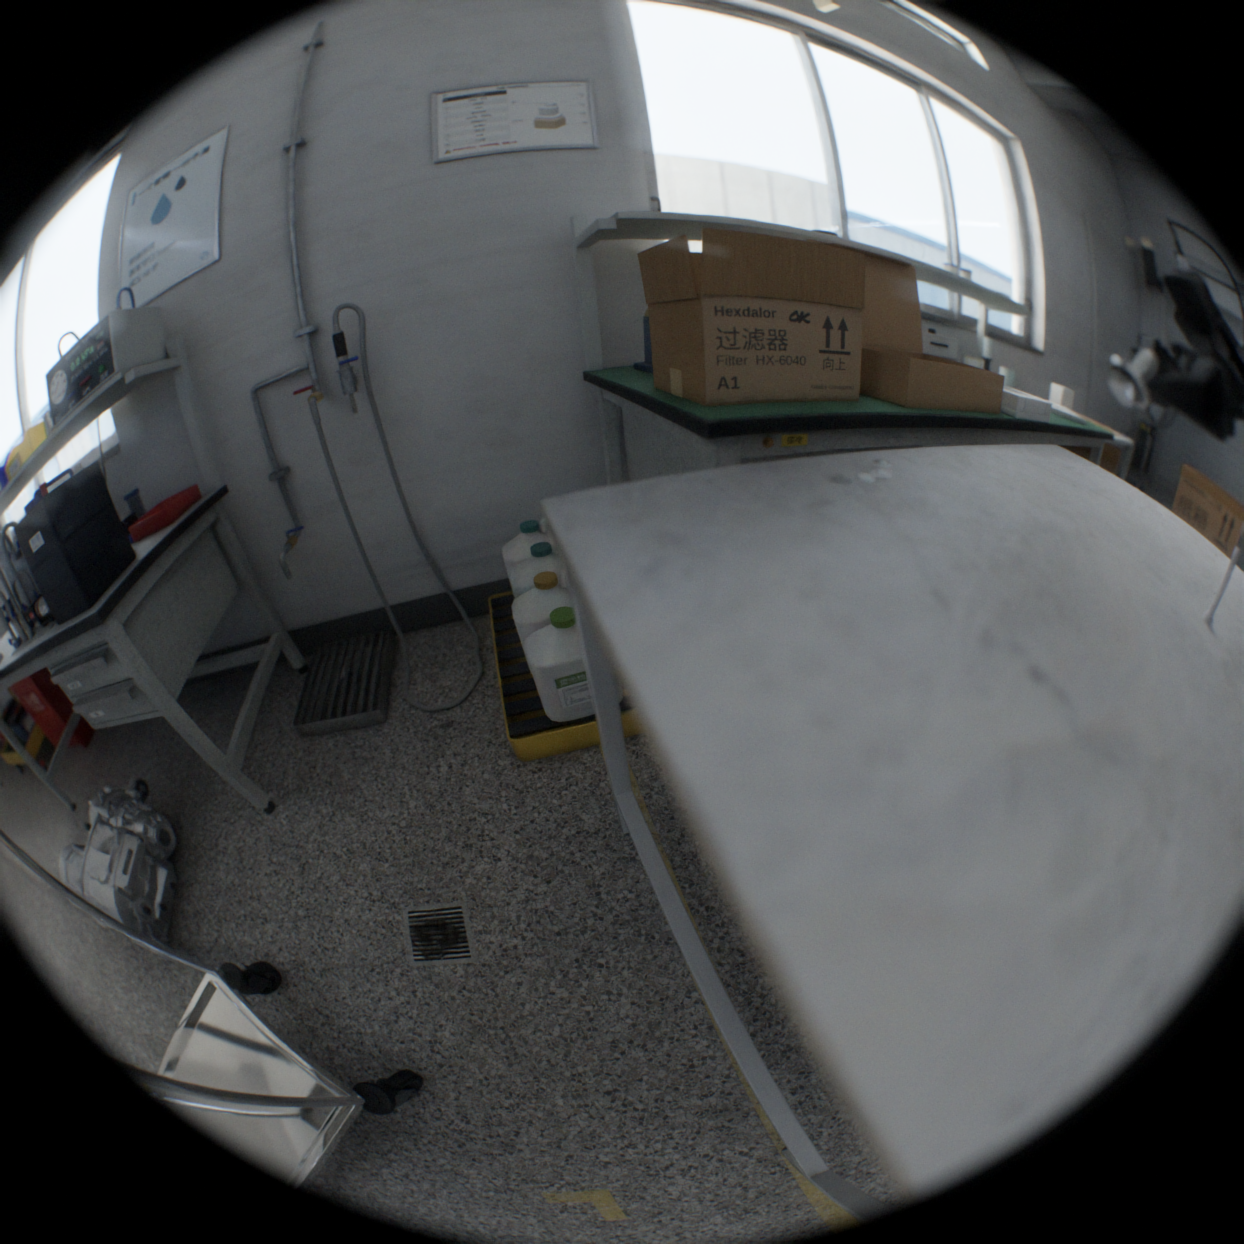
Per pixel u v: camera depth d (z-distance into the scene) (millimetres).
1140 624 206
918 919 111
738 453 628
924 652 228
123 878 400
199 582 883
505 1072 420
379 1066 377
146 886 480
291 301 786
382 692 1212
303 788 966
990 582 276
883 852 140
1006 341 1407
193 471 933
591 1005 560
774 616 268
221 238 545
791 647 245
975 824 137
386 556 1338
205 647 1266
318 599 1339
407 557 1364
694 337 580
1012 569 287
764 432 585
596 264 995
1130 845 89
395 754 1079
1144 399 124
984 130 618
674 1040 486
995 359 1477
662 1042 484
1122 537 323
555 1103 364
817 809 162
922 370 617
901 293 772
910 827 146
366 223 726
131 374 482
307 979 519
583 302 983
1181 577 242
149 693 579
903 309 795
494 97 545
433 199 745
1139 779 114
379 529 1280
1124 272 1111
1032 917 91
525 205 831
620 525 382
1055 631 222
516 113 607
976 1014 66
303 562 1249
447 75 432
